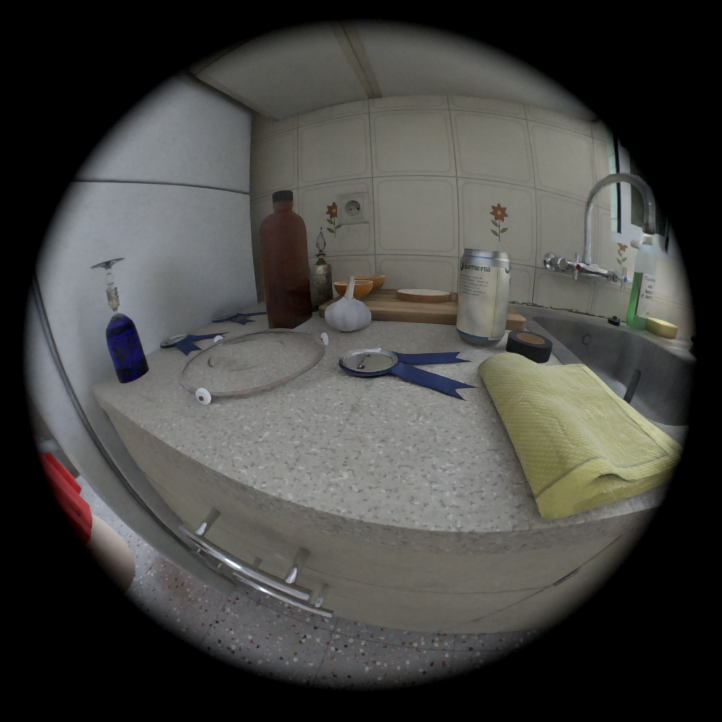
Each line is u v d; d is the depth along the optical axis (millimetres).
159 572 496
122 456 253
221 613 432
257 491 111
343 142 461
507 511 88
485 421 154
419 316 367
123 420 165
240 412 174
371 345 292
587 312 455
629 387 265
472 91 299
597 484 69
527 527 76
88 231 169
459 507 96
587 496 67
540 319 419
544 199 389
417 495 107
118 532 577
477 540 85
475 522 87
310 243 596
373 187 499
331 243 583
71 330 174
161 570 508
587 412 127
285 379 206
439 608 182
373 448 140
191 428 151
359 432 154
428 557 112
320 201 543
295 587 116
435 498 104
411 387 203
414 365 240
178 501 235
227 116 334
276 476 119
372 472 123
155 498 303
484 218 461
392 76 289
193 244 386
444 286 554
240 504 144
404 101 374
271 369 242
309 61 231
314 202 547
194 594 468
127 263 253
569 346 415
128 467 260
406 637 408
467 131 374
